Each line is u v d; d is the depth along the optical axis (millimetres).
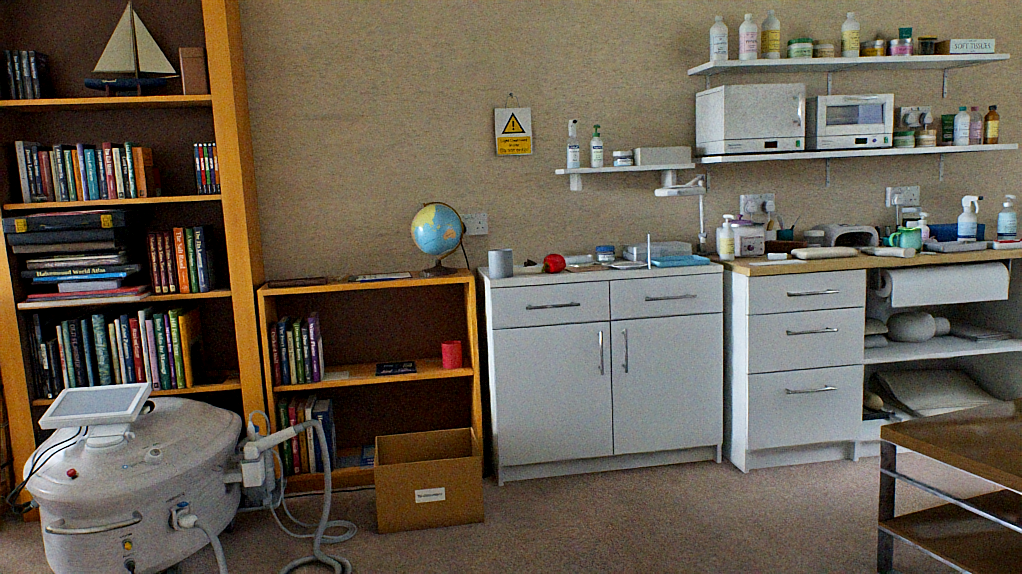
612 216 3214
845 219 3383
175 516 2091
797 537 2376
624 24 3104
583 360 2827
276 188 2986
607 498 2720
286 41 2912
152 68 2735
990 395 3233
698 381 2912
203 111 2877
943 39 3330
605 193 3195
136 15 2721
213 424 2351
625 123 3164
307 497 2845
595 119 3142
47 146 2811
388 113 3010
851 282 2819
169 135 2870
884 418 3131
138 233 2904
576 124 3133
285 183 2988
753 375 2812
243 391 2790
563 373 2822
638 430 2903
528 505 2691
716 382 2924
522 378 2800
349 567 2278
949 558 1911
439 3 2979
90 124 2822
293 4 2897
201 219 2933
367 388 3131
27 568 2400
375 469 2489
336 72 2957
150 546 2067
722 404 2942
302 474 2890
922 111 3328
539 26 3052
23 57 2616
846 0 3235
